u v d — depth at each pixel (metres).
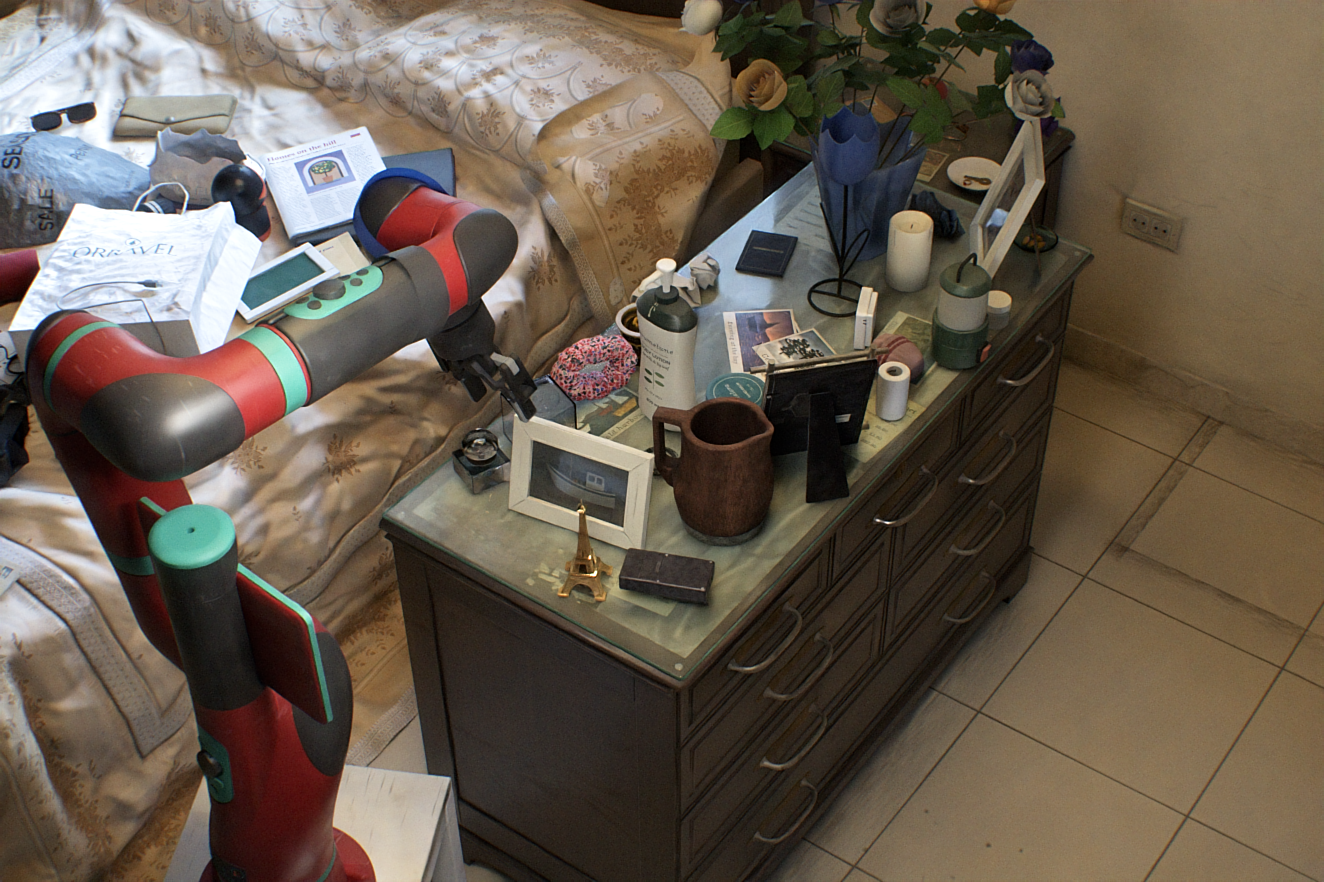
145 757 2.961
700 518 2.442
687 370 2.589
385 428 3.224
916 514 2.838
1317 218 3.431
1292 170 3.407
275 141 3.752
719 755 2.573
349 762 3.183
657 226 3.530
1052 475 3.712
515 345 3.382
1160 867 3.004
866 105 3.686
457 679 2.701
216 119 3.770
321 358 1.751
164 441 1.655
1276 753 3.175
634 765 2.533
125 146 3.749
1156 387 3.885
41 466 3.031
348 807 2.247
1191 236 3.632
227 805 1.952
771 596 2.439
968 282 2.665
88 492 1.871
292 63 3.895
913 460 2.730
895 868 3.015
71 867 2.833
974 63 3.719
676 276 2.844
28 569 2.794
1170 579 3.493
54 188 3.491
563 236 3.437
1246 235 3.551
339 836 2.201
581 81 3.596
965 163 3.501
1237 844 3.034
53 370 1.714
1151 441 3.784
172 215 3.411
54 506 2.860
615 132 3.523
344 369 1.776
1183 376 3.825
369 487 3.208
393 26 3.967
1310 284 3.521
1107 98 3.572
